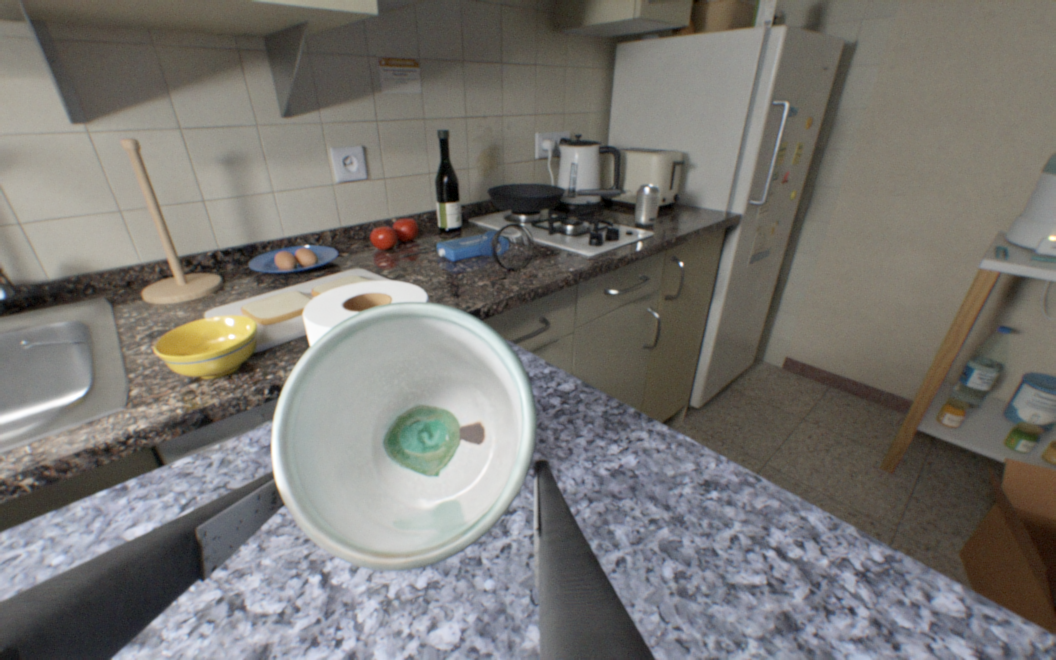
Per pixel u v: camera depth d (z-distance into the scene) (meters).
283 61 0.933
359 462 0.190
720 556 0.403
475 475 0.193
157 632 0.351
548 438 0.547
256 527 0.131
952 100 1.562
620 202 1.597
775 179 1.579
